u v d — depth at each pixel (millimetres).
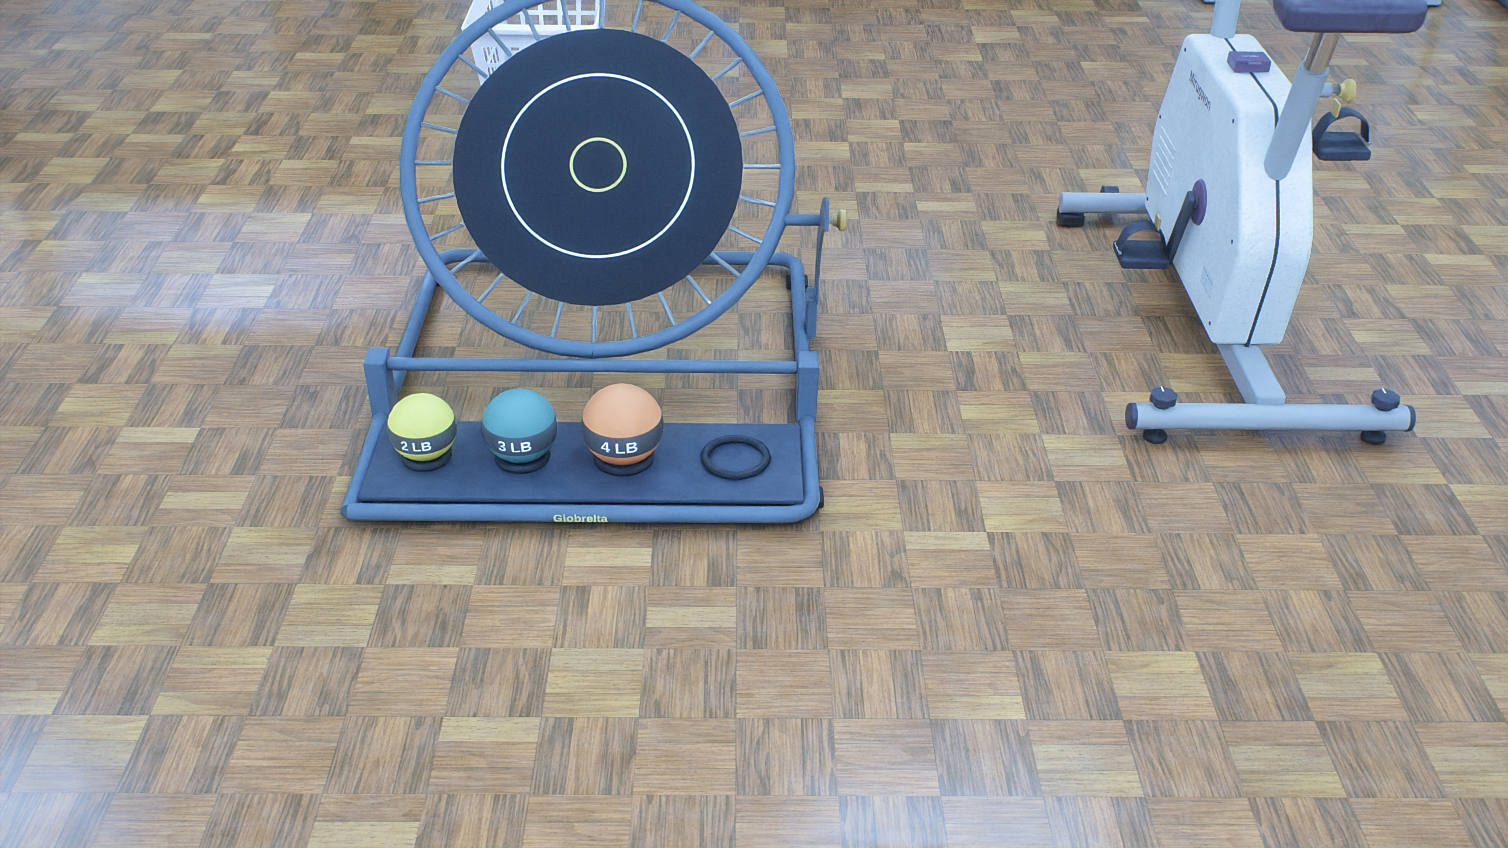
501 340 3124
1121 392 2999
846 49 4538
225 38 4531
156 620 2403
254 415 2884
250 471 2735
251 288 3287
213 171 3769
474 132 2869
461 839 2052
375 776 2142
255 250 3430
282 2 4801
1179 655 2375
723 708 2263
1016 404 2957
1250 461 2811
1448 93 4326
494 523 2622
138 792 2111
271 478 2719
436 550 2559
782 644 2381
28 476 2712
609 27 4661
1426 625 2442
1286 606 2475
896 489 2722
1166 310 3272
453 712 2247
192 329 3141
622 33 2908
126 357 3047
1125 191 3758
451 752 2182
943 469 2775
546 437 2610
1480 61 4541
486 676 2311
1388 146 4011
